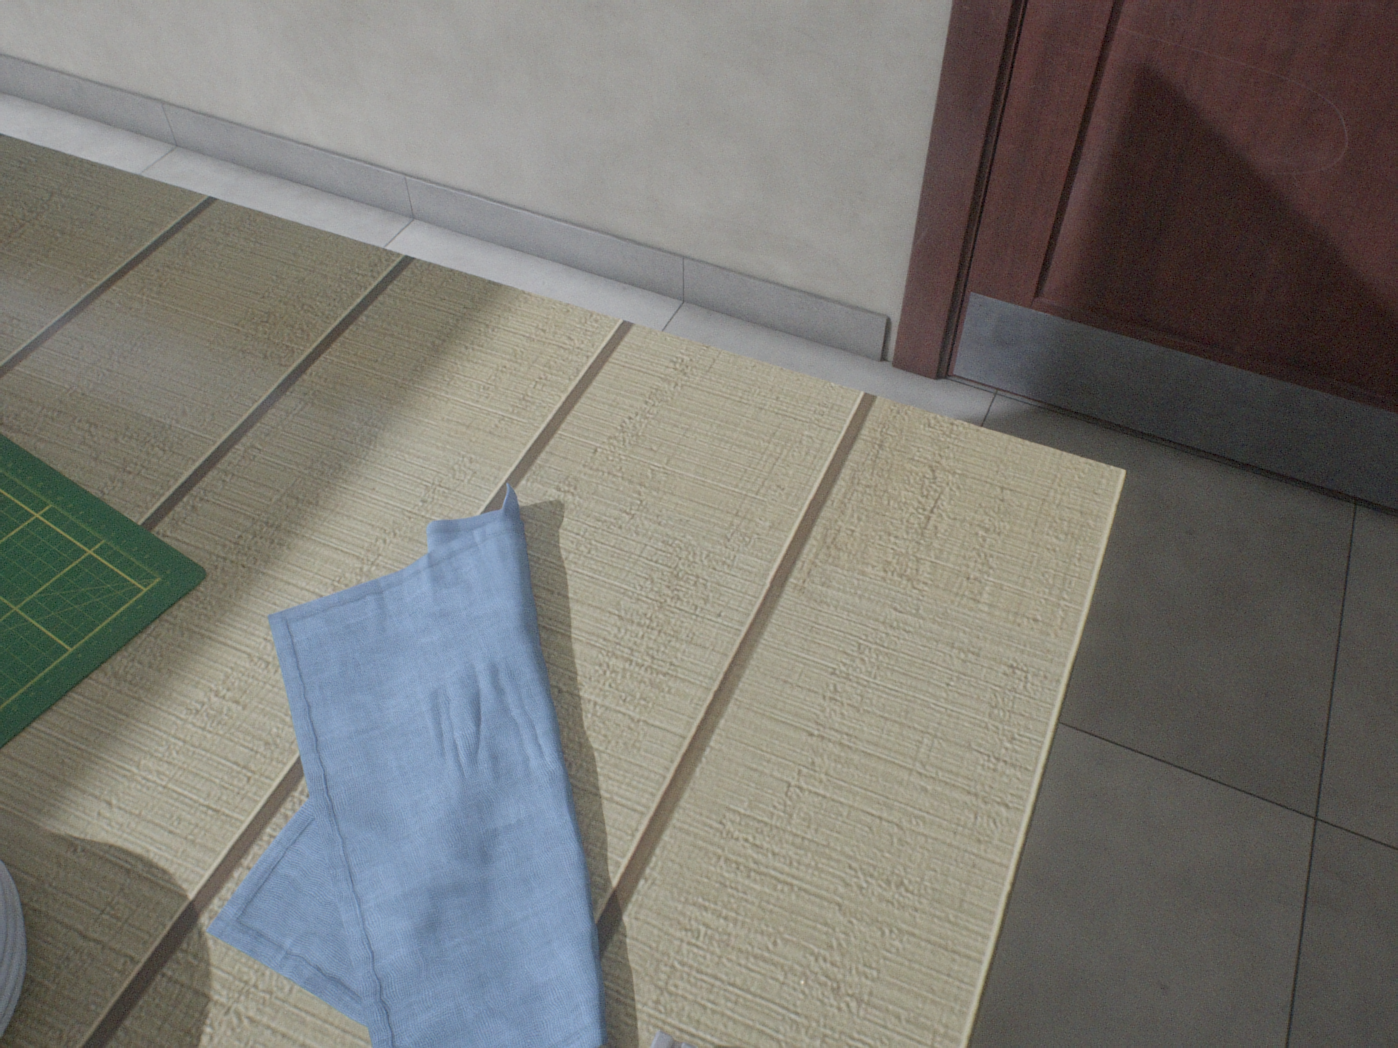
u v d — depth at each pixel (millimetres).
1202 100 1599
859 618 691
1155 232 1760
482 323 857
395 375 820
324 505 741
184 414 792
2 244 908
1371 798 1592
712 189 2047
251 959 557
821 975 556
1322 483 1937
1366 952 1456
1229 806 1581
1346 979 1434
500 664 650
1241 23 1512
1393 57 1465
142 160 2526
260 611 688
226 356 830
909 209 1907
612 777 622
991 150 1771
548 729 628
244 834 598
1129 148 1688
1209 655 1739
